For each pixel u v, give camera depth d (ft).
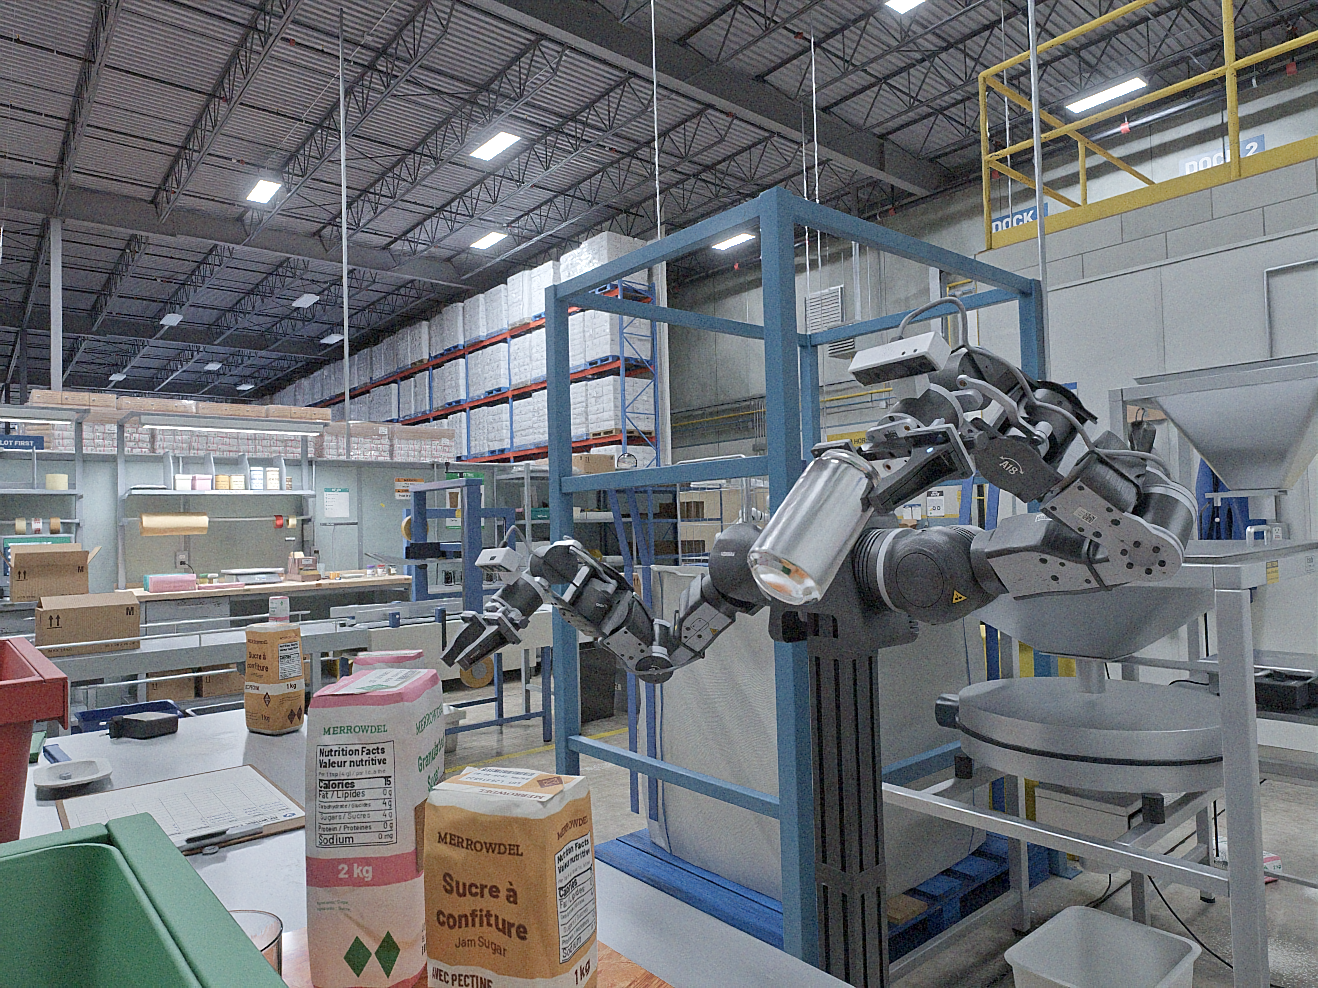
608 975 2.002
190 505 19.267
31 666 2.496
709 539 32.458
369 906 1.906
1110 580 2.522
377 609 14.156
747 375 76.989
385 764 1.935
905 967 6.739
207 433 45.165
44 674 2.303
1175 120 49.863
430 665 20.362
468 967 1.518
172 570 18.975
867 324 11.207
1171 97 49.994
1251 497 7.501
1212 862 8.557
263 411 54.871
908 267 63.910
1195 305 13.071
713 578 3.755
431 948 1.560
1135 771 5.341
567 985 1.495
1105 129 52.911
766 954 2.090
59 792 3.605
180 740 4.470
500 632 3.480
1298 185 12.075
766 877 7.866
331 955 1.902
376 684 2.049
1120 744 5.370
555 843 1.500
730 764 8.175
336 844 1.909
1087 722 5.603
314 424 19.253
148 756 4.160
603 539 26.856
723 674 8.276
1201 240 13.019
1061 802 6.157
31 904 0.985
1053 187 55.430
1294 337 12.101
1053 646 6.143
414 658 3.349
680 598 4.024
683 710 8.730
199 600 16.992
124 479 18.200
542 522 23.158
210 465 18.792
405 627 13.907
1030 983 6.022
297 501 20.803
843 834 3.316
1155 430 13.140
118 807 3.328
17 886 0.979
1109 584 2.533
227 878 2.648
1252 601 12.389
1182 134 49.578
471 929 1.516
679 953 2.107
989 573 2.774
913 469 2.122
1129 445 13.392
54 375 58.462
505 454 75.168
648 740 9.170
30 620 15.207
